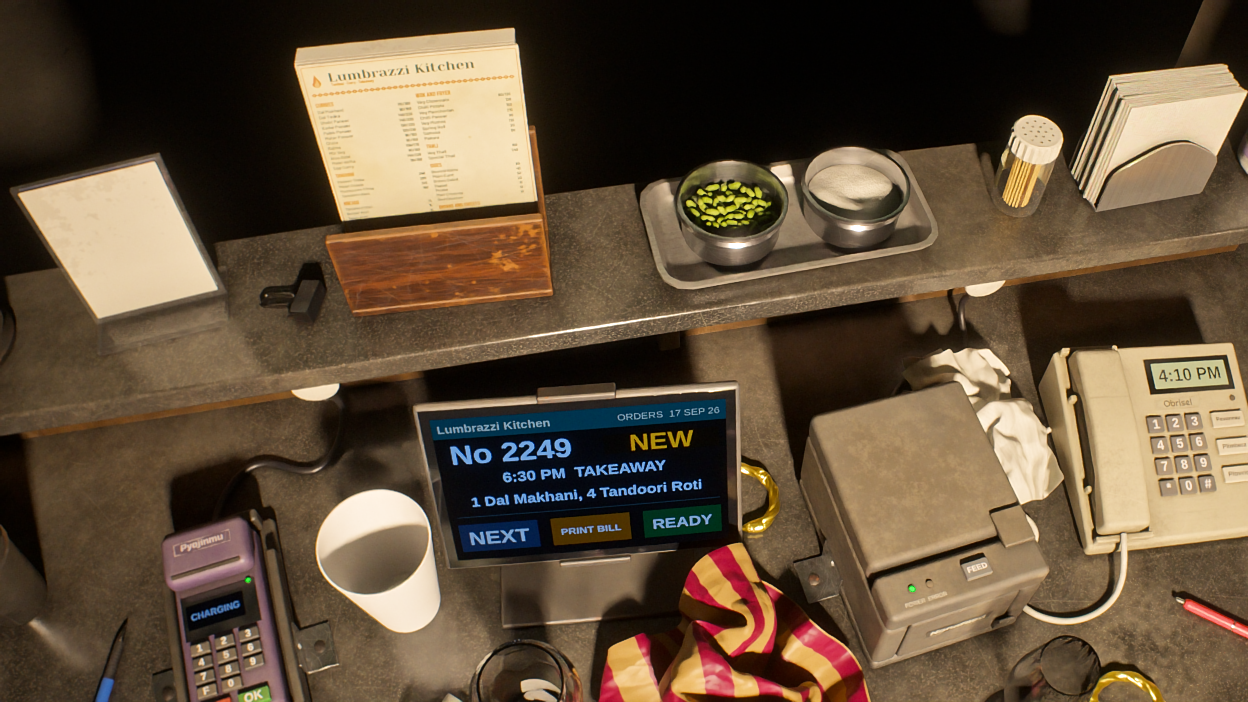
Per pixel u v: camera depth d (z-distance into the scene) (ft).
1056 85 9.341
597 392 2.590
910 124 8.770
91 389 2.361
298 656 2.606
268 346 2.513
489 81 2.289
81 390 2.354
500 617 2.837
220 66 8.265
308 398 2.840
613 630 2.862
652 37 9.065
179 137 7.725
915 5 9.806
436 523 2.979
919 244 2.911
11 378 2.341
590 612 2.865
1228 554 3.242
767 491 3.191
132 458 2.944
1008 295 3.783
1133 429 3.154
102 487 2.870
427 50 2.199
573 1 9.257
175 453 2.979
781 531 3.116
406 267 2.505
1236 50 4.897
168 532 2.823
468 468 2.618
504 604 2.842
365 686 2.658
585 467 2.690
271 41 8.519
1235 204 3.267
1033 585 2.773
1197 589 3.155
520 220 2.483
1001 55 9.502
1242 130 3.501
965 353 3.485
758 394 3.399
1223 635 3.068
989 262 2.982
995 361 3.494
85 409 2.343
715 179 2.925
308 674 2.650
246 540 2.655
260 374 2.462
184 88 8.061
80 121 7.704
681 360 3.441
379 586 2.819
